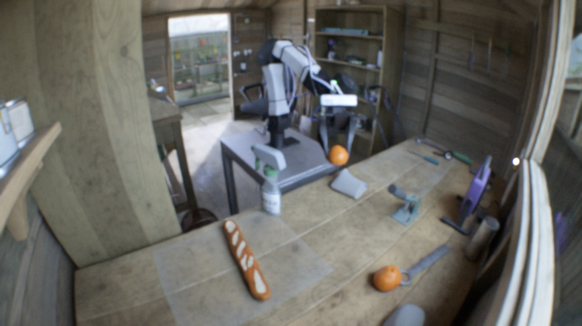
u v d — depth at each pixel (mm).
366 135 2110
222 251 516
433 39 1476
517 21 799
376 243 533
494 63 1121
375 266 473
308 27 2638
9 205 101
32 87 230
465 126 1533
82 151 354
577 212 630
